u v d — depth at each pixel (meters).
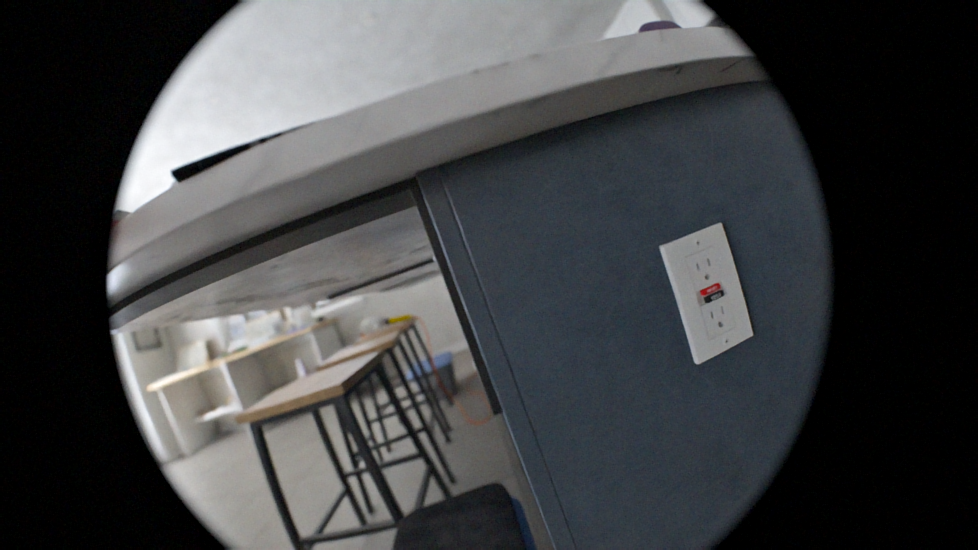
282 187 0.197
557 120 0.254
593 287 0.268
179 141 2.287
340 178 0.219
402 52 2.444
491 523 0.594
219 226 0.211
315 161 0.192
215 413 3.107
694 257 0.268
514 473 1.185
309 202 0.238
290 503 1.455
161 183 2.675
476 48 2.707
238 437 3.086
